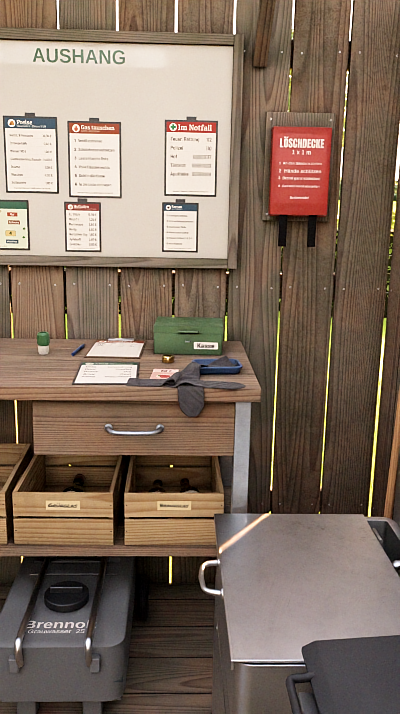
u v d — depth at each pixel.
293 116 2.097
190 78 2.062
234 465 1.764
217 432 1.740
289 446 2.356
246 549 1.552
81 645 1.737
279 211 2.119
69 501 1.842
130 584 2.009
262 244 2.196
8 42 2.025
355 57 2.078
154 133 2.094
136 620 2.237
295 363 2.290
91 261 2.164
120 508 2.061
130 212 2.145
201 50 2.045
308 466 2.375
